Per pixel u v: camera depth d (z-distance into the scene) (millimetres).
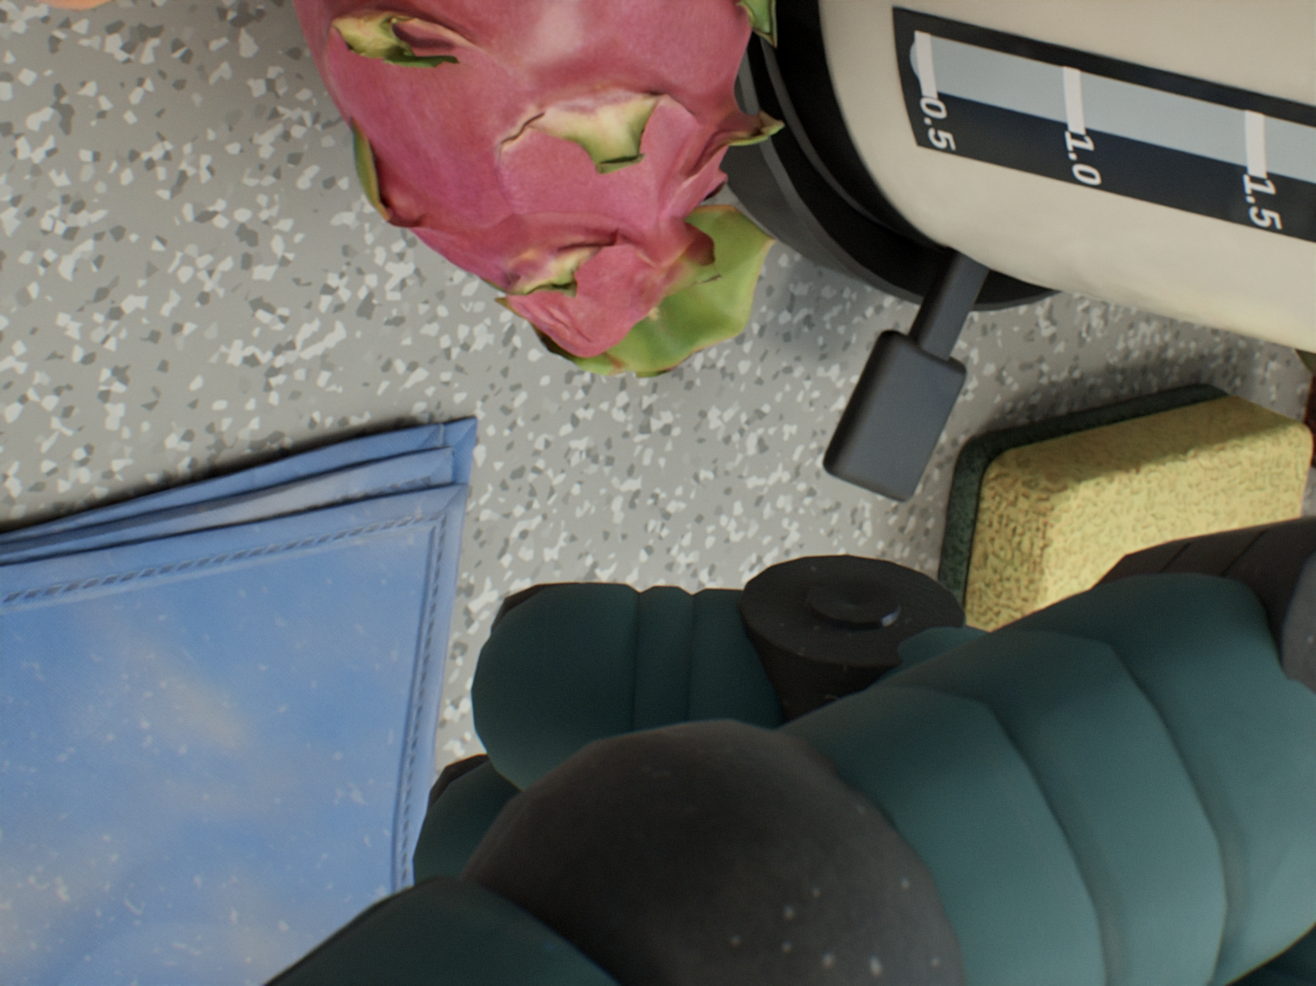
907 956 88
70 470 376
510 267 347
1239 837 98
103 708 383
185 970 412
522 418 437
